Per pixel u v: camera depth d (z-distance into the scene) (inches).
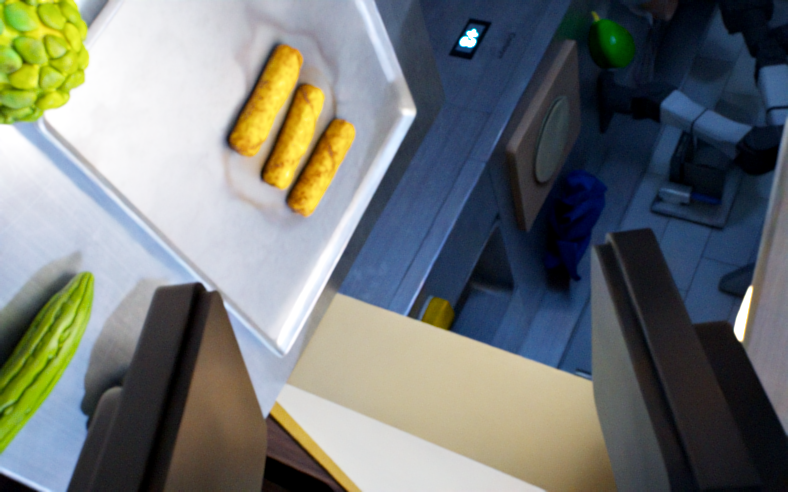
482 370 36.00
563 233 77.19
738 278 76.63
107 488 3.36
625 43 69.93
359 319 38.61
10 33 17.09
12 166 22.36
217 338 4.28
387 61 36.91
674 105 77.87
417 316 56.55
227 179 29.77
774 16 94.46
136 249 27.05
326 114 34.14
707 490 3.02
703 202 82.27
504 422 34.63
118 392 4.23
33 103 18.17
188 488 3.64
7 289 23.28
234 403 4.44
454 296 61.56
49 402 25.73
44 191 23.42
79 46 17.97
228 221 30.47
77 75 18.14
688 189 82.50
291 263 34.88
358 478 50.90
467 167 60.05
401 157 41.26
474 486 38.08
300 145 31.36
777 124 74.26
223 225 30.28
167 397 3.74
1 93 17.52
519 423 34.47
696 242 83.02
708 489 3.02
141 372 3.84
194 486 3.72
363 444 41.49
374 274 57.91
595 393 4.82
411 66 39.64
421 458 38.19
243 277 32.21
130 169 25.68
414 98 40.77
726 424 3.21
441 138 62.75
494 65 65.26
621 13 78.92
